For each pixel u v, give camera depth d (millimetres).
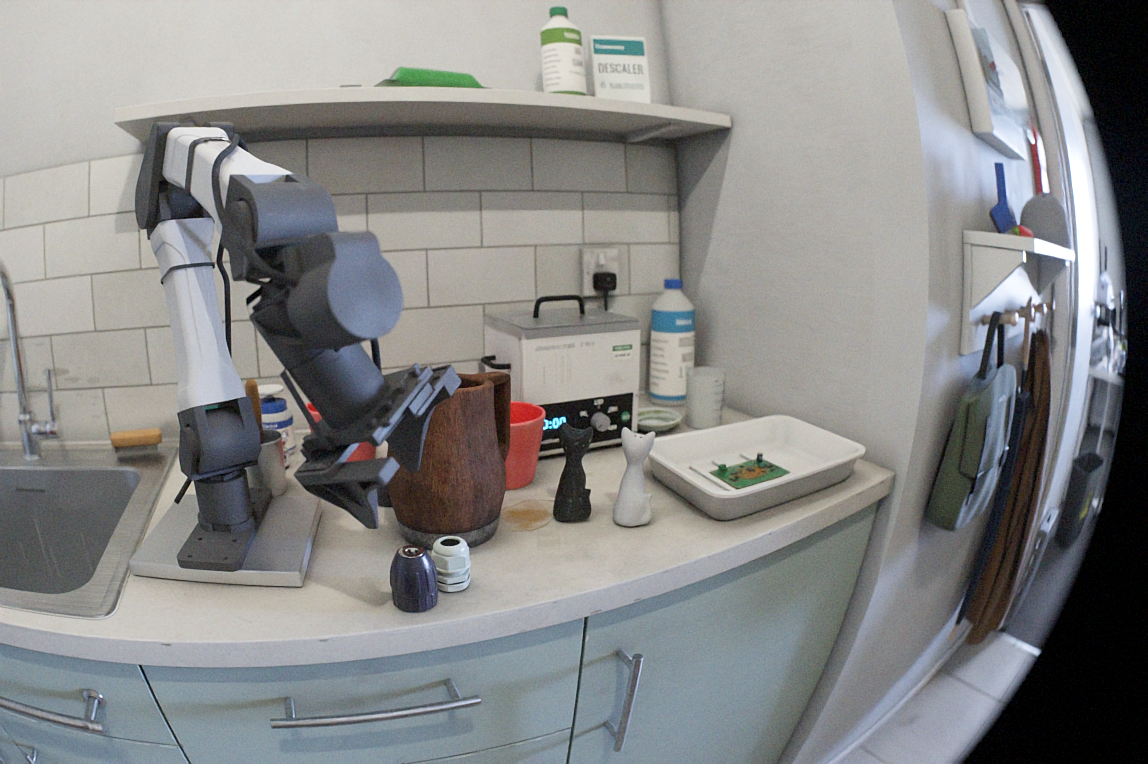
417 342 1087
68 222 888
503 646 538
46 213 872
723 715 670
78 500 816
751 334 1012
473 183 1078
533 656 550
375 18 997
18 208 852
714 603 612
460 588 543
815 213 826
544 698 565
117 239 920
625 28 1127
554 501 694
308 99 801
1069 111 857
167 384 977
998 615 713
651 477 793
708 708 654
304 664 465
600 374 888
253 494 707
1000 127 598
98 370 936
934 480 687
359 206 1030
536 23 1077
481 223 1092
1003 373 620
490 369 996
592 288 1147
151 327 958
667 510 687
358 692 504
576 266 1150
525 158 1097
